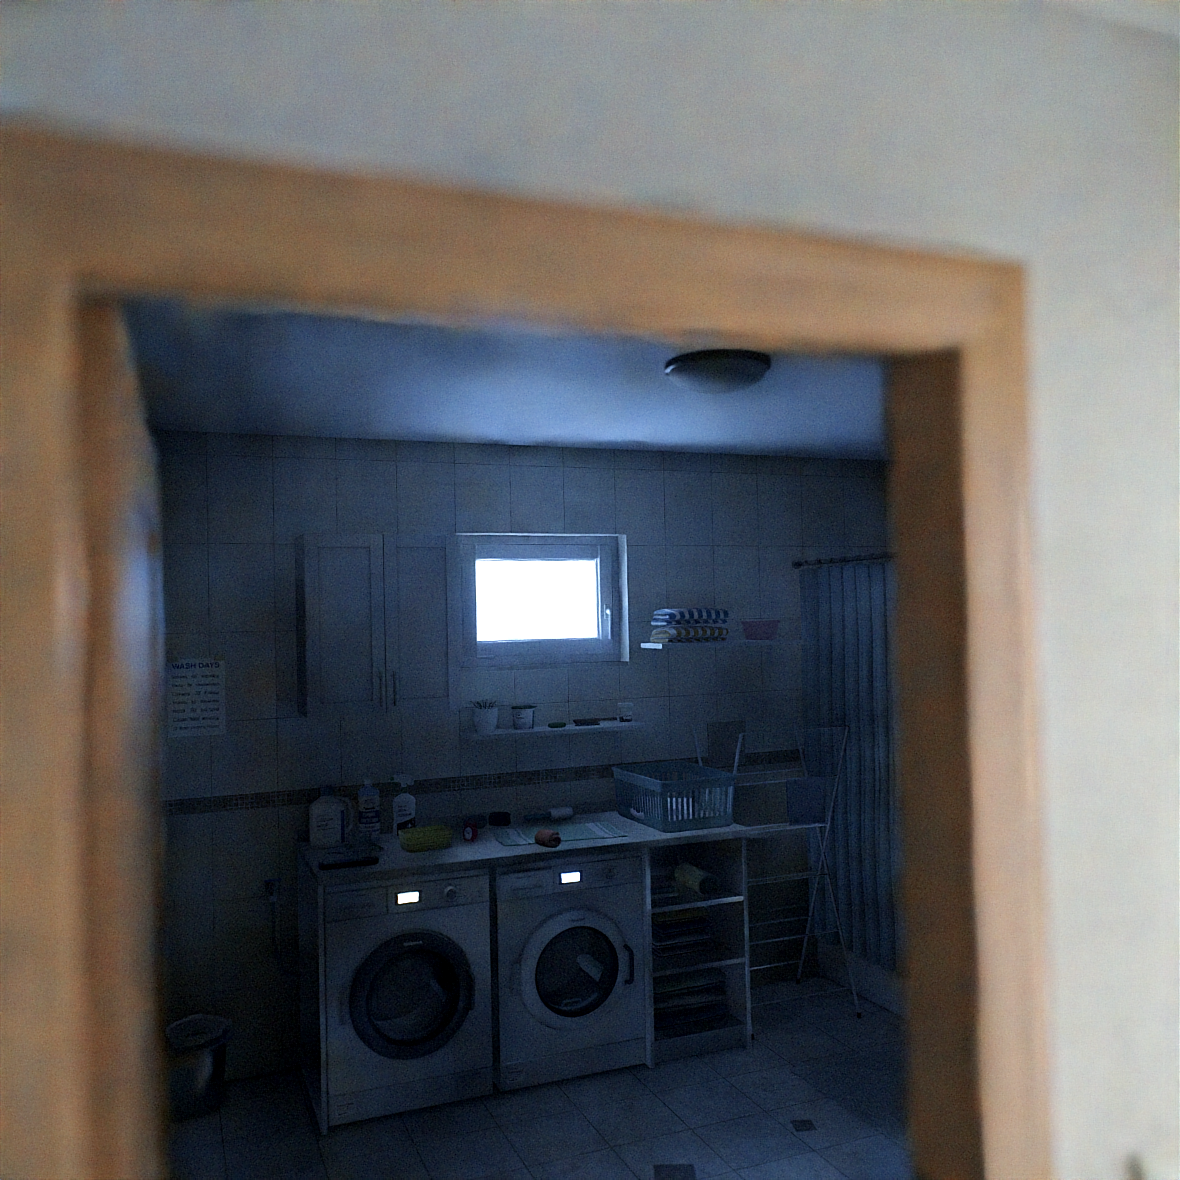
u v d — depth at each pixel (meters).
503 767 4.553
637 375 3.330
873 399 3.797
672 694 4.870
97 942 0.896
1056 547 1.140
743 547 5.035
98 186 0.777
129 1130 0.913
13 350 0.753
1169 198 1.220
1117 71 1.194
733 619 5.003
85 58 0.790
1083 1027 1.135
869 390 3.639
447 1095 3.836
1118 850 1.161
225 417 3.853
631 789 4.684
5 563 0.747
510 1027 3.931
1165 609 1.199
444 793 4.452
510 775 4.564
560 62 0.935
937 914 1.124
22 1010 0.743
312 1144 3.584
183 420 3.892
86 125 0.789
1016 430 1.099
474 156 0.903
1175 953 1.190
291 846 4.210
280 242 0.828
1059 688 1.135
